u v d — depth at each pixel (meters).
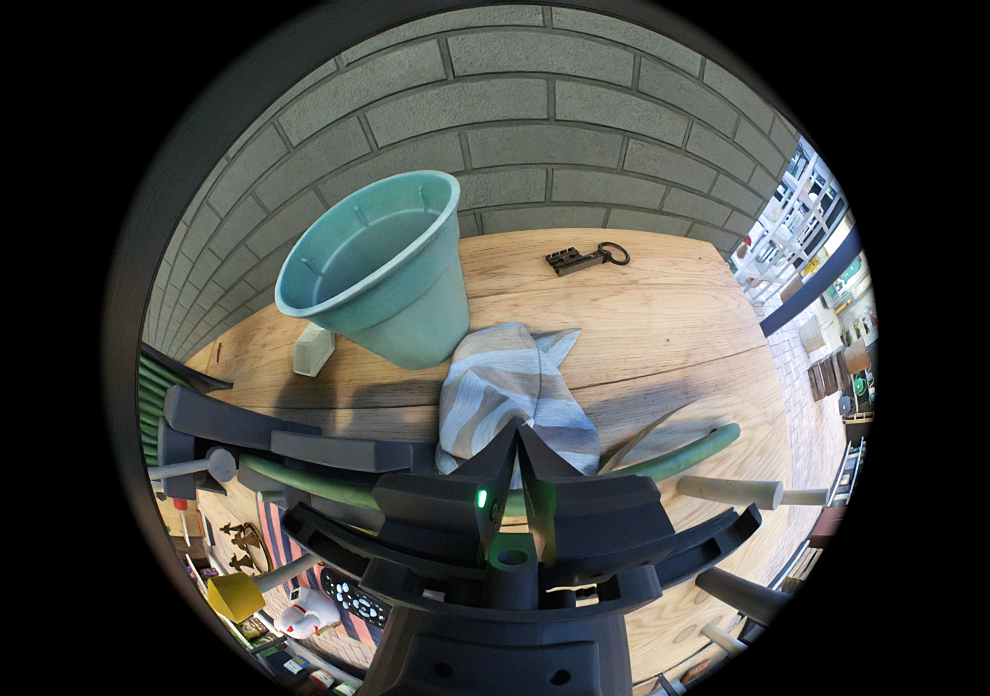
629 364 0.217
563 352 0.222
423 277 0.122
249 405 0.261
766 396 0.154
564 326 0.244
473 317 0.263
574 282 0.267
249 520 0.166
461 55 0.076
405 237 0.212
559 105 0.134
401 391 0.237
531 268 0.284
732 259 0.735
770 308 0.935
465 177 0.232
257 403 0.259
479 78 0.106
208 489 0.140
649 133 0.138
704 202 0.207
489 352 0.219
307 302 0.142
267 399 0.259
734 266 0.781
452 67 0.090
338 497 0.119
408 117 0.141
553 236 0.307
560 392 0.192
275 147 0.102
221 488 0.182
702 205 0.215
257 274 0.280
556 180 0.238
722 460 0.114
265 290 0.328
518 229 0.323
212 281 0.224
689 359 0.206
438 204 0.164
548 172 0.227
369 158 0.179
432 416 0.222
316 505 0.141
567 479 0.052
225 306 0.311
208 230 0.128
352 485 0.127
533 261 0.289
